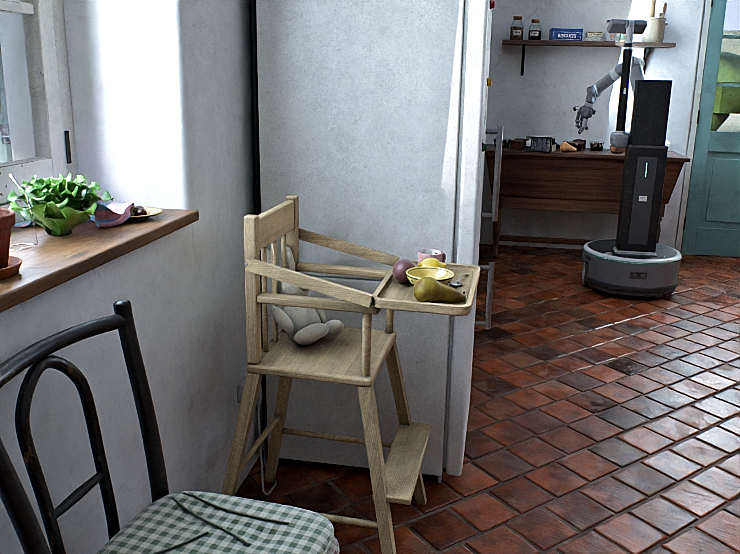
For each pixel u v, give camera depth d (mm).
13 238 1402
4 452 936
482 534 2022
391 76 1942
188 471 1830
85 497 1348
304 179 2066
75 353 1289
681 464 2395
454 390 2157
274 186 2088
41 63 1589
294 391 2259
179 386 1746
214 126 1857
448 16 1873
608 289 4244
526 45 5158
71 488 1299
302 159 2051
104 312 1380
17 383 1129
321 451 2300
